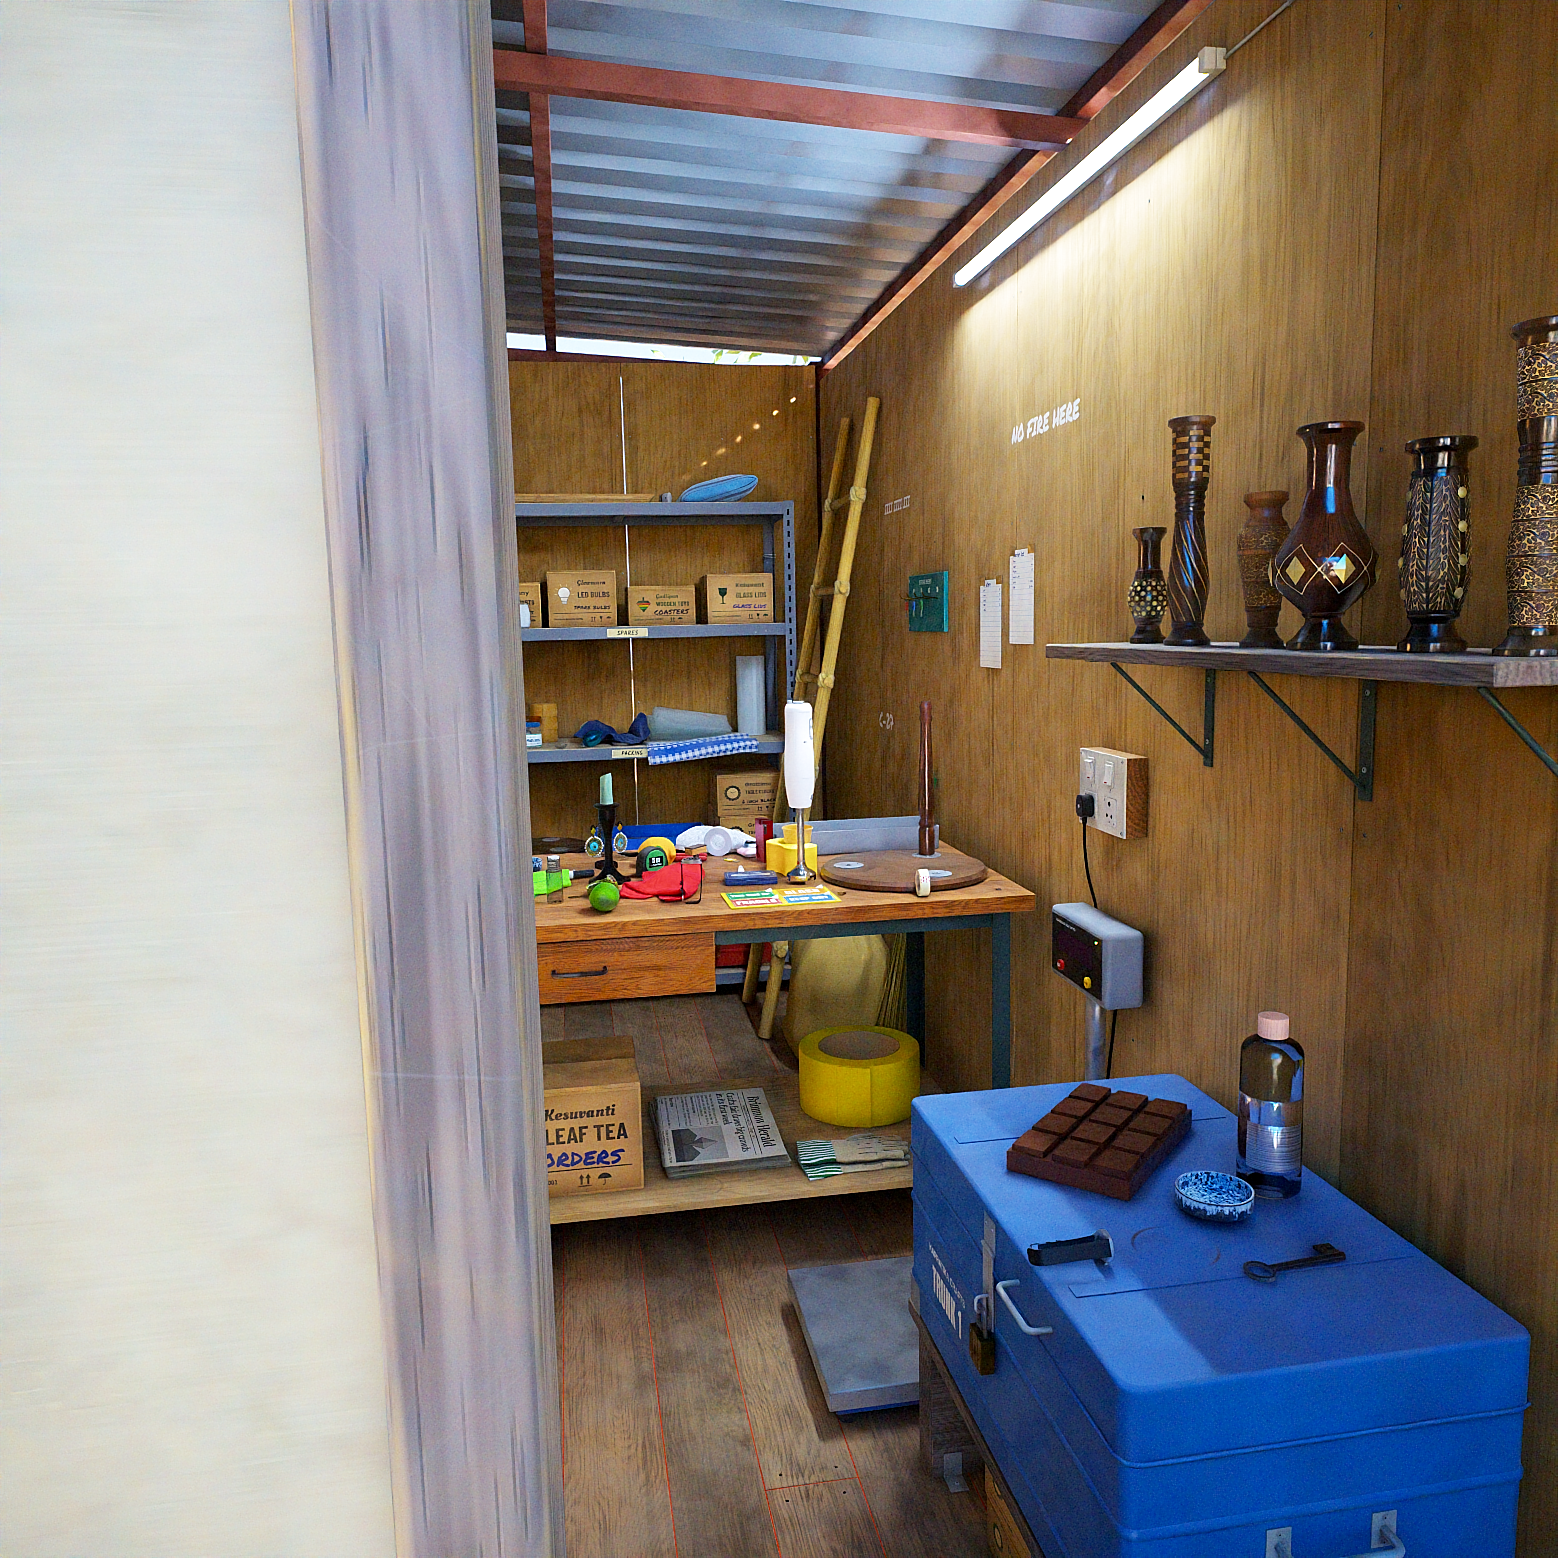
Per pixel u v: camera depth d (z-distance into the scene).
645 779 4.754
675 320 4.196
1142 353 2.106
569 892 2.635
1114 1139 1.683
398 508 0.138
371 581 0.139
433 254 0.136
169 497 0.141
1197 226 1.910
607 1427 2.086
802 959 3.680
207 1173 0.152
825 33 2.158
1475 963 1.387
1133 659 1.671
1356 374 1.547
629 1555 1.798
